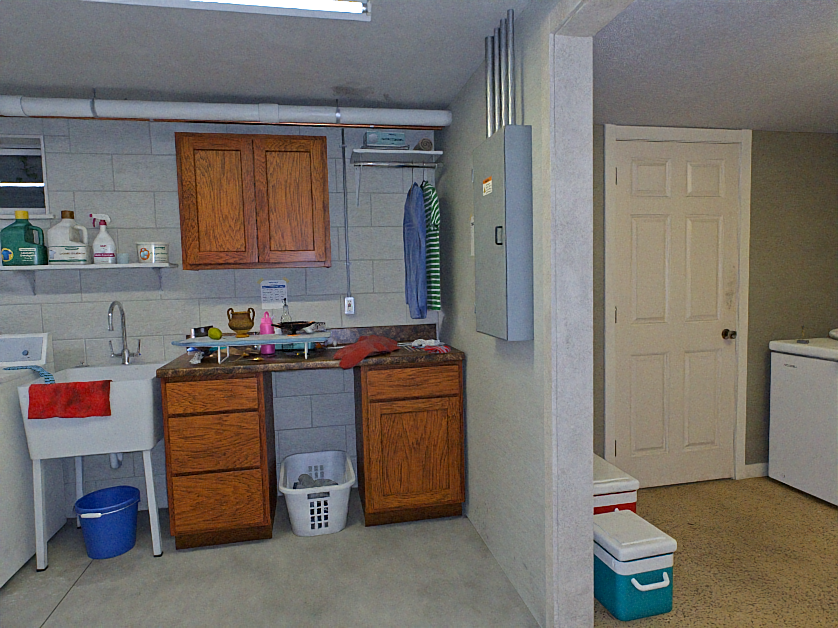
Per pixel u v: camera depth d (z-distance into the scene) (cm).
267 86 254.5
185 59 221.4
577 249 171.6
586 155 170.0
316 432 322.8
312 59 224.8
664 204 304.8
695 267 312.1
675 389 314.8
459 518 284.5
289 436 319.6
